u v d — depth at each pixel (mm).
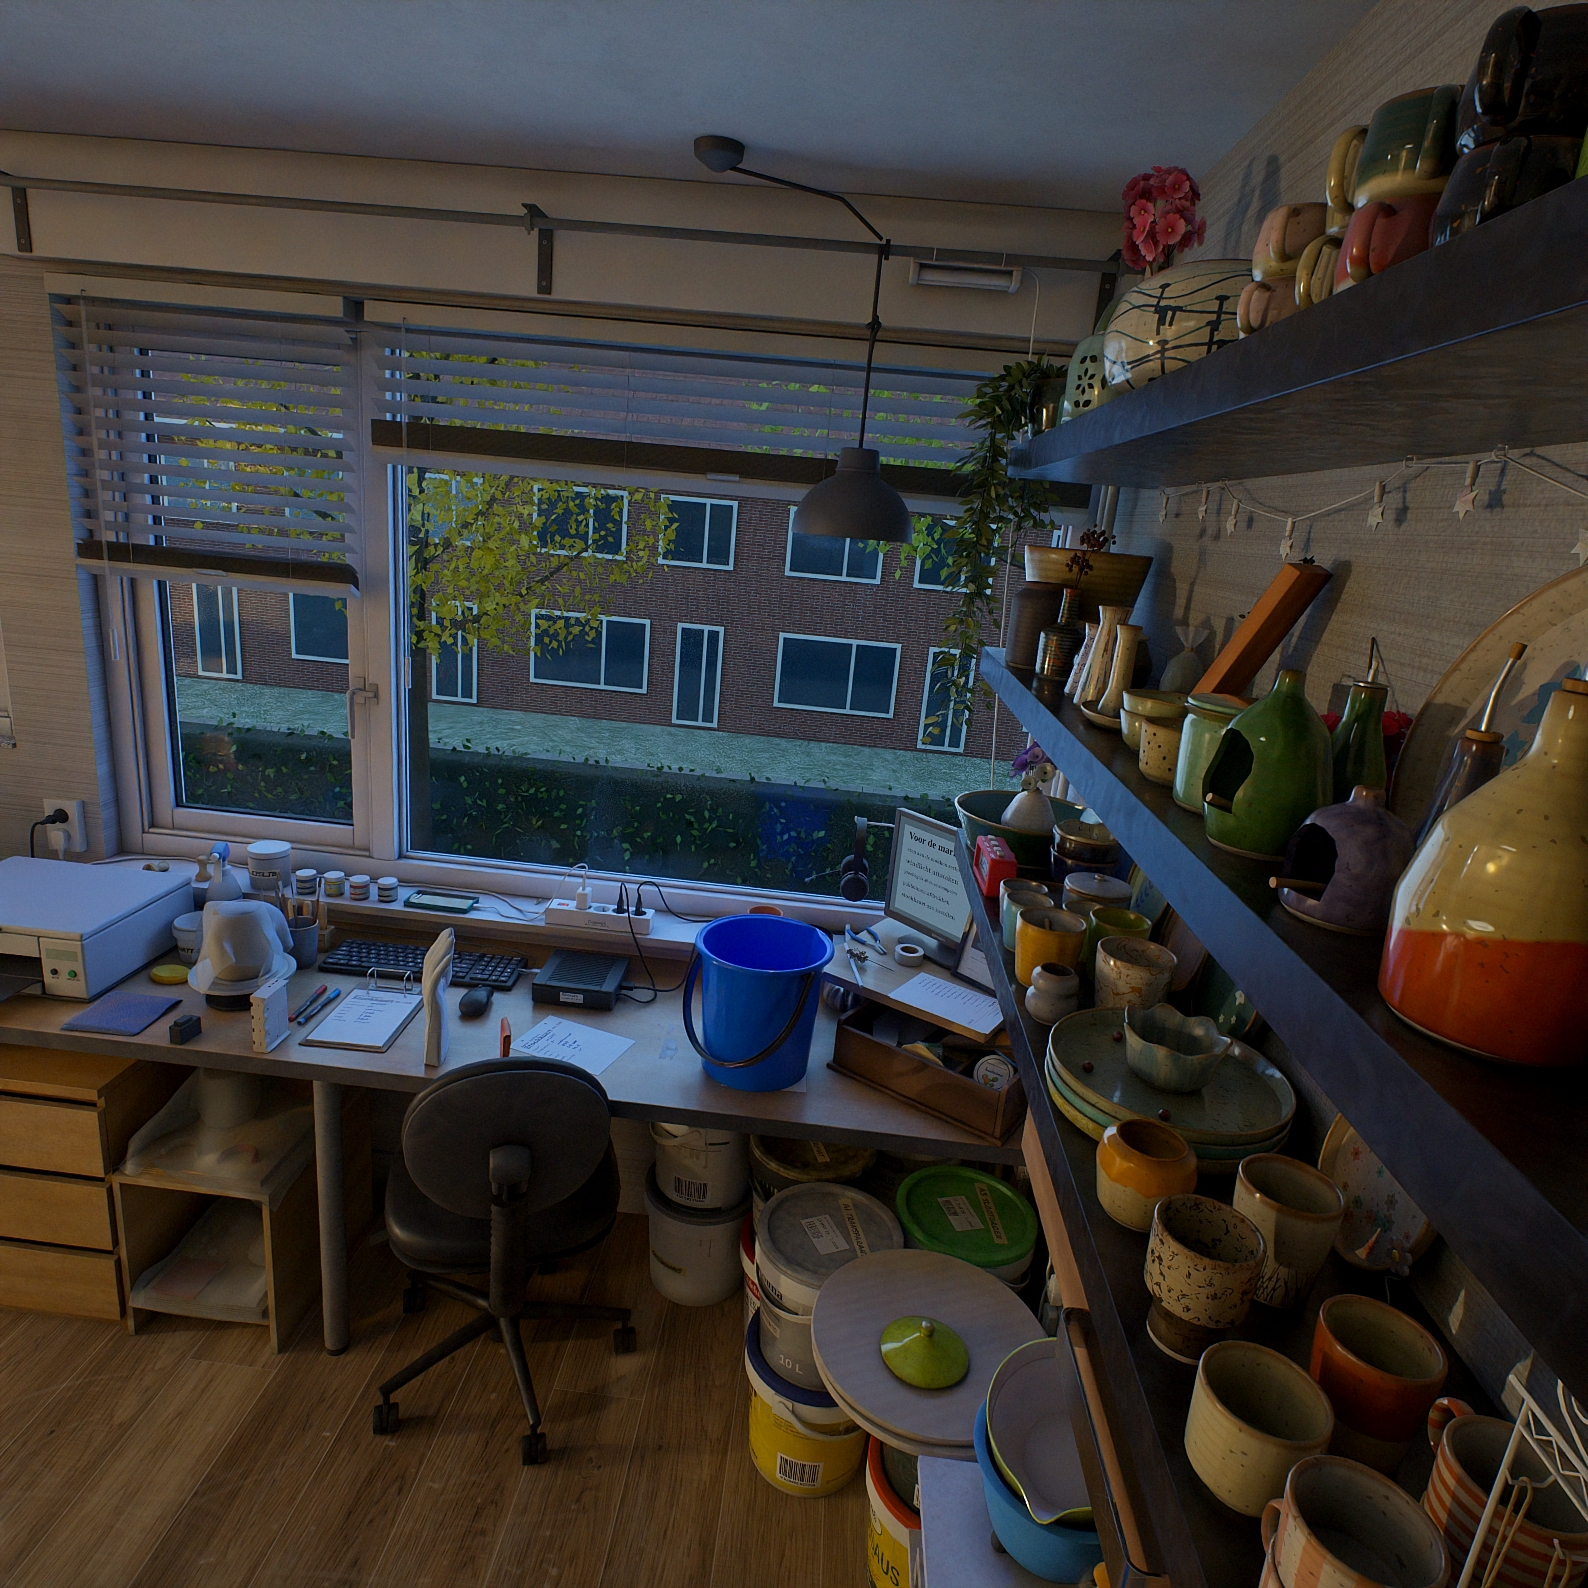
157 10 1409
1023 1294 2098
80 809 2428
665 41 1362
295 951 2190
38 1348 2064
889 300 1961
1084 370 1313
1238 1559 585
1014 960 1382
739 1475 1929
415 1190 1928
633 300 1996
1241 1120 975
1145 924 1328
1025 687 1409
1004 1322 1646
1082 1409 774
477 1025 2048
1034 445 1538
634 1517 1831
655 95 1545
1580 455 725
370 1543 1745
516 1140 1726
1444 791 606
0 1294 2099
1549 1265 340
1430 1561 497
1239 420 774
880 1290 1691
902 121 1559
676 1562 1760
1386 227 586
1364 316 538
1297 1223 751
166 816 2520
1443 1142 401
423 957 2273
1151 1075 1002
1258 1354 650
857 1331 1601
